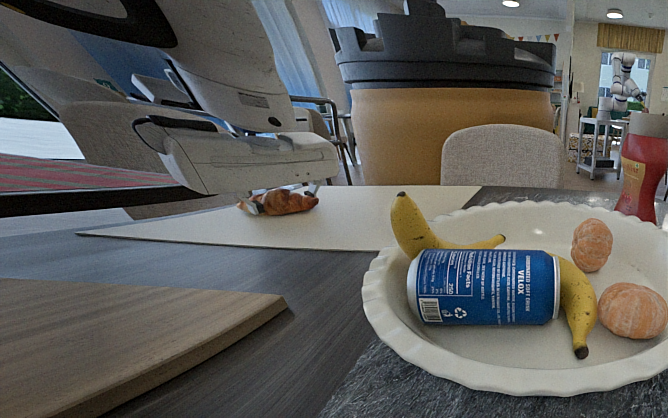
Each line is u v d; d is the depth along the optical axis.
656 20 7.165
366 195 0.599
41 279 0.295
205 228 0.419
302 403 0.192
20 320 0.227
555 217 0.412
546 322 0.280
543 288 0.237
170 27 0.320
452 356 0.172
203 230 0.412
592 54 8.247
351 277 0.334
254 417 0.180
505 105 1.096
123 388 0.185
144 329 0.222
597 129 3.621
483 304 0.233
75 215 2.149
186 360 0.206
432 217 0.498
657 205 0.637
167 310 0.241
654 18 7.027
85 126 0.951
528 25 7.832
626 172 0.418
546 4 6.654
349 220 0.477
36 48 2.905
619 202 0.451
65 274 0.304
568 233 0.413
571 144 4.837
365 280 0.232
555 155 1.005
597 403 0.217
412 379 0.221
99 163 0.979
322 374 0.215
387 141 1.051
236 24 0.337
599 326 0.280
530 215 0.409
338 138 1.882
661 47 8.006
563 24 7.819
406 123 1.005
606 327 0.259
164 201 0.581
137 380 0.189
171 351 0.205
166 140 0.357
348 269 0.348
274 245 0.386
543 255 0.250
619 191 3.594
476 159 1.044
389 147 1.062
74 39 3.059
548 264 0.246
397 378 0.220
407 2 0.863
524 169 1.046
